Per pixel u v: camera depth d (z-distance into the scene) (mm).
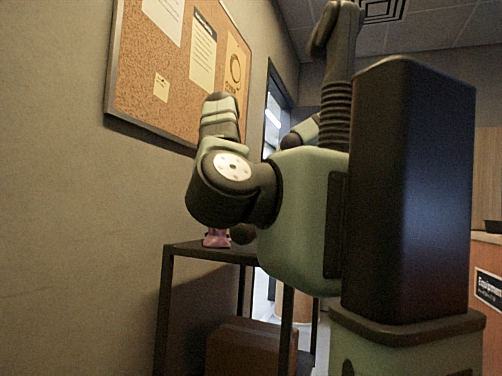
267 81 2162
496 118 2610
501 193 2556
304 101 3201
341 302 385
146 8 925
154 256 1045
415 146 347
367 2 2232
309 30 2653
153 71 971
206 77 1302
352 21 537
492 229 1524
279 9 2386
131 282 942
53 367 704
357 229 369
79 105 737
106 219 835
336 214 436
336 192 437
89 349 800
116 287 882
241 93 1689
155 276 1056
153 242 1036
